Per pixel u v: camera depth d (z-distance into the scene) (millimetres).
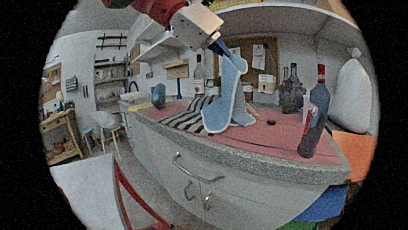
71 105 756
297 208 128
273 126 255
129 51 1604
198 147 215
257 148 172
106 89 1551
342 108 168
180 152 318
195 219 553
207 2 203
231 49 576
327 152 106
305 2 194
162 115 367
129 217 396
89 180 98
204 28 167
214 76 687
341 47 167
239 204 235
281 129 233
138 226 346
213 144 197
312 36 277
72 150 599
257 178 185
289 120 286
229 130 250
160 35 928
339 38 130
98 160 177
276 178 132
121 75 1807
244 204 224
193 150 228
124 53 1720
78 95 951
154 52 832
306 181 98
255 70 537
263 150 164
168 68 927
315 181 87
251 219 224
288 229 208
